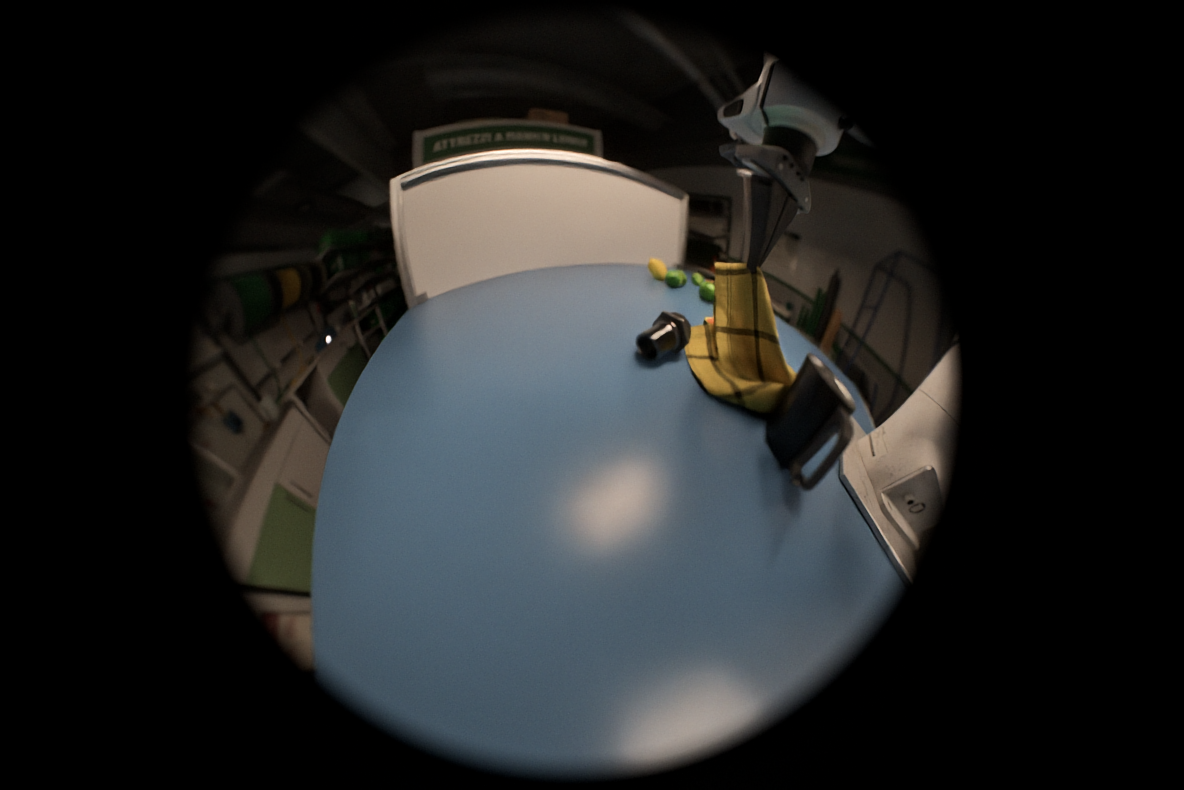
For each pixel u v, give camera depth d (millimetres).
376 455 111
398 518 78
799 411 77
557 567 73
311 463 316
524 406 157
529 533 88
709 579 53
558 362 200
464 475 112
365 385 189
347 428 126
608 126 1159
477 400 163
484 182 361
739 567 51
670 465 115
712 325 212
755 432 124
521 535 87
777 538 52
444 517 88
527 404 159
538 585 65
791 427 84
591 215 625
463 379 185
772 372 145
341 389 851
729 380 150
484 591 57
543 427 142
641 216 692
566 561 76
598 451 127
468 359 213
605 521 93
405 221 310
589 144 578
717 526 78
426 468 112
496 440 133
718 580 50
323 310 693
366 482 89
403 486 97
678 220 758
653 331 181
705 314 334
